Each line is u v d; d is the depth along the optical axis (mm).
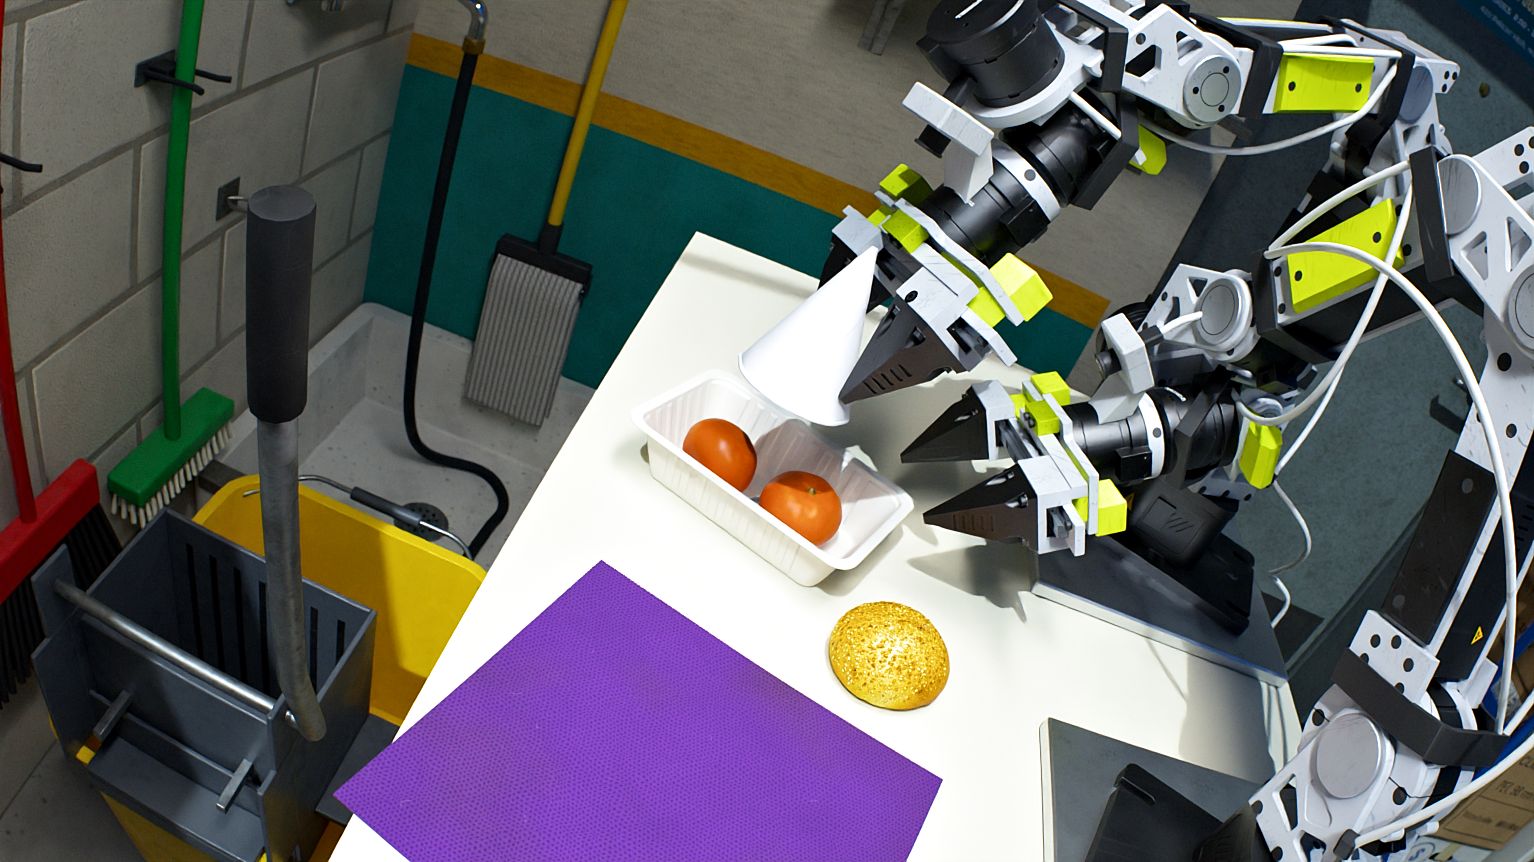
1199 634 674
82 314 933
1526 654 1371
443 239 1725
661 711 482
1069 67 456
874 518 638
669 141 1553
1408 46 507
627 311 1740
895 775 496
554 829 407
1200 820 502
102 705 749
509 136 1595
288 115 1238
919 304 483
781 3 1398
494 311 1676
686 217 1622
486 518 1750
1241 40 479
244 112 1117
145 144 931
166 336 1062
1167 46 442
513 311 1669
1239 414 566
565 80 1524
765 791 462
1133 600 680
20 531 851
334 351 1654
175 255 1002
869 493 639
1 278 695
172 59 902
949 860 461
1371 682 371
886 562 641
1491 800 1377
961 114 455
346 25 1279
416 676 1243
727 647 533
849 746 503
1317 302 460
